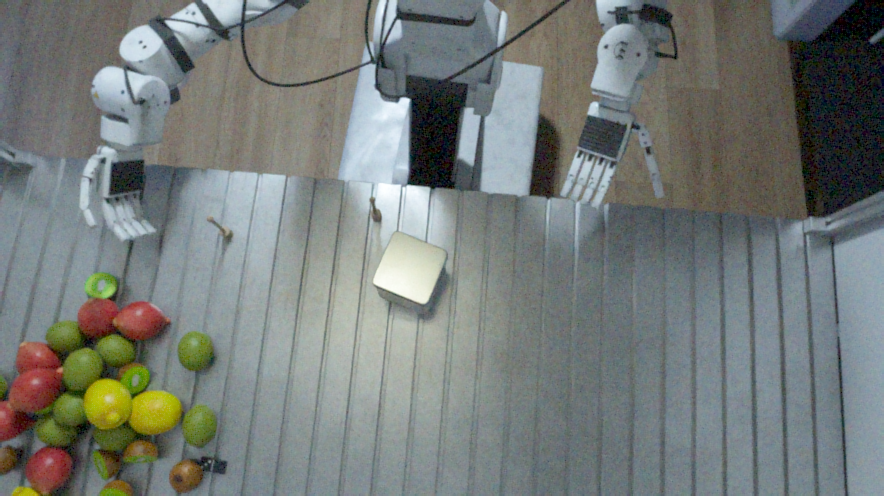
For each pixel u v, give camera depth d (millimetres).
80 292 1155
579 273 1177
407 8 876
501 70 1722
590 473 1092
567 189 1086
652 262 1184
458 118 1246
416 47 1000
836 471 1097
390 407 1114
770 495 1086
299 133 2076
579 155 1083
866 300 1088
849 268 1143
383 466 1090
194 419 1046
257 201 1215
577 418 1114
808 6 2005
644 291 1171
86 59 2131
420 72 1108
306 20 2178
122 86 977
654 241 1194
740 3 2221
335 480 1083
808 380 1135
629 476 1103
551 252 1186
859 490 1059
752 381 1145
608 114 1038
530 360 1137
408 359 1135
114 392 1013
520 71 1723
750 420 1117
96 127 2071
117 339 1079
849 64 2170
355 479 1084
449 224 1196
